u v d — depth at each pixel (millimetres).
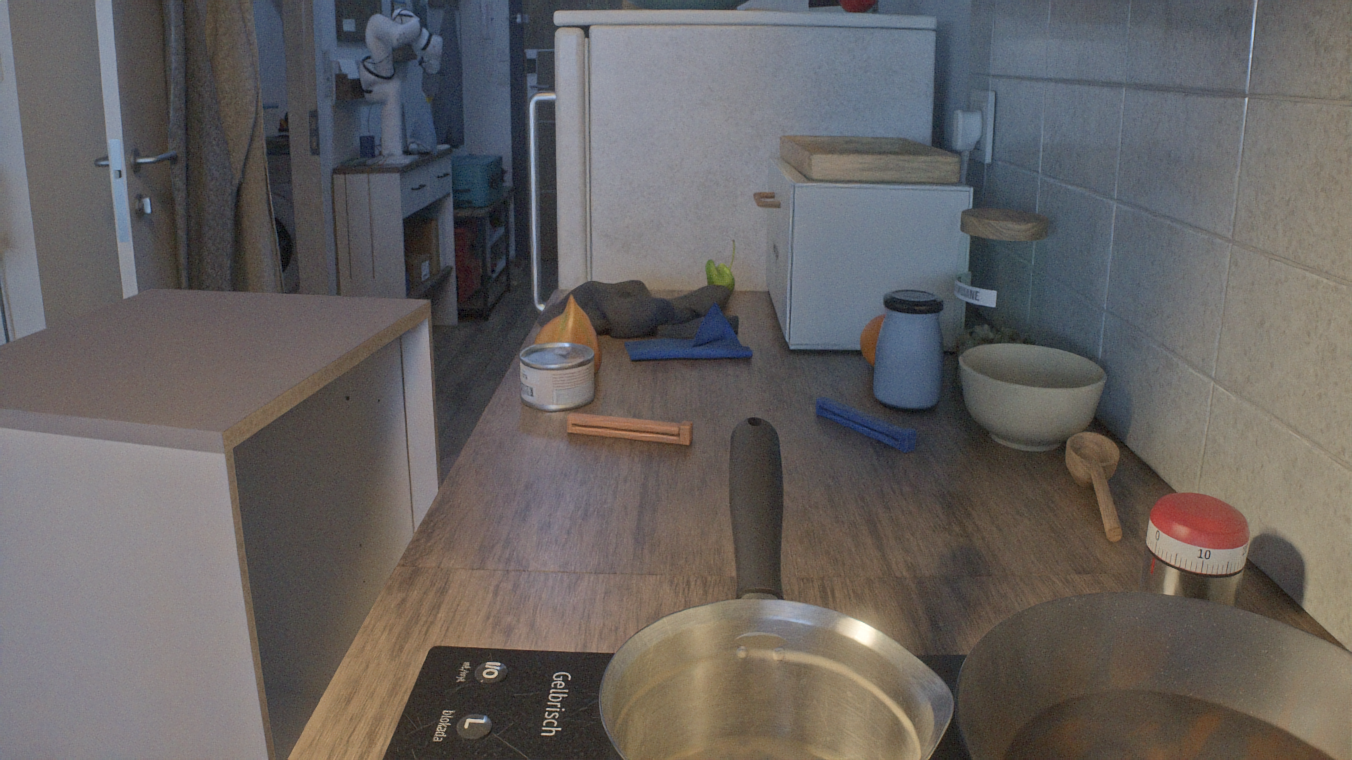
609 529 681
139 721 1129
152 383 1153
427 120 4439
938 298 899
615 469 781
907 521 689
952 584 603
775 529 487
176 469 1022
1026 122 1069
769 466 524
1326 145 531
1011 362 889
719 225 1386
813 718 433
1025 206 1076
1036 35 1029
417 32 3940
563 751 447
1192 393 695
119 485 1045
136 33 2128
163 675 1100
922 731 364
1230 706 452
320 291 3979
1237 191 633
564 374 903
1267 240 594
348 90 3973
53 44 2094
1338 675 422
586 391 923
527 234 6620
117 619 1095
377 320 1443
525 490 742
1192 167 693
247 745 1098
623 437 843
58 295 2148
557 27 6284
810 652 426
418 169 4262
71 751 1171
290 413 1652
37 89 2043
